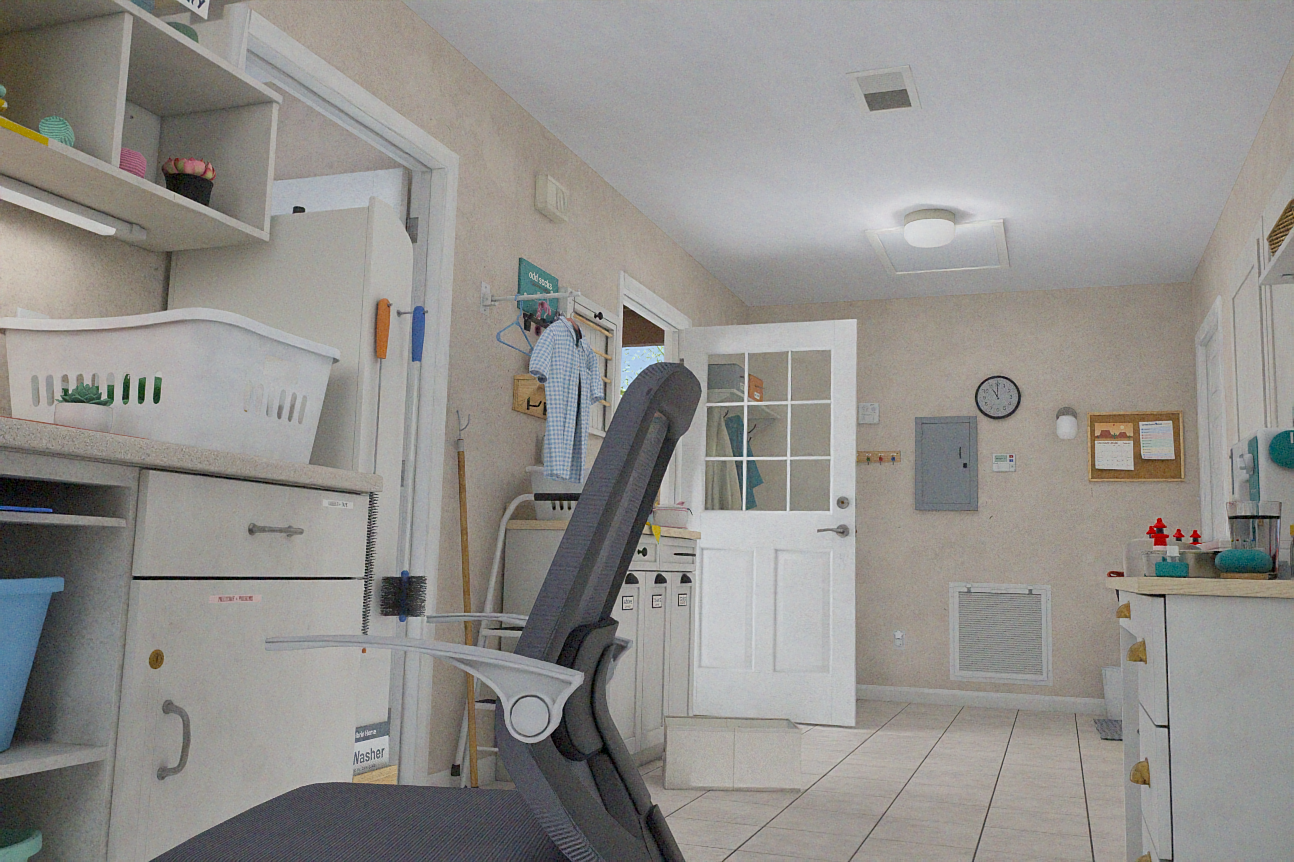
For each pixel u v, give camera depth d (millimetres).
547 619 1043
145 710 1610
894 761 4416
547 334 3520
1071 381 6411
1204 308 5740
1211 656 1643
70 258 2213
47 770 1605
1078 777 4170
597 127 4290
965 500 6486
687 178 4824
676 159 4603
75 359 1878
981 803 3643
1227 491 5047
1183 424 6181
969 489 6486
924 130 4235
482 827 1198
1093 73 3720
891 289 6610
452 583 3587
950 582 6493
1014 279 6316
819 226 5444
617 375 4840
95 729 1585
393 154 3485
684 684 4468
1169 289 6295
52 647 1631
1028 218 5238
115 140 1935
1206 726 1634
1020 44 3531
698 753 3749
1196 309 6060
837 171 4691
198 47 2116
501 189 3955
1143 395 6270
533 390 3995
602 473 1064
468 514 3692
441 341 3530
